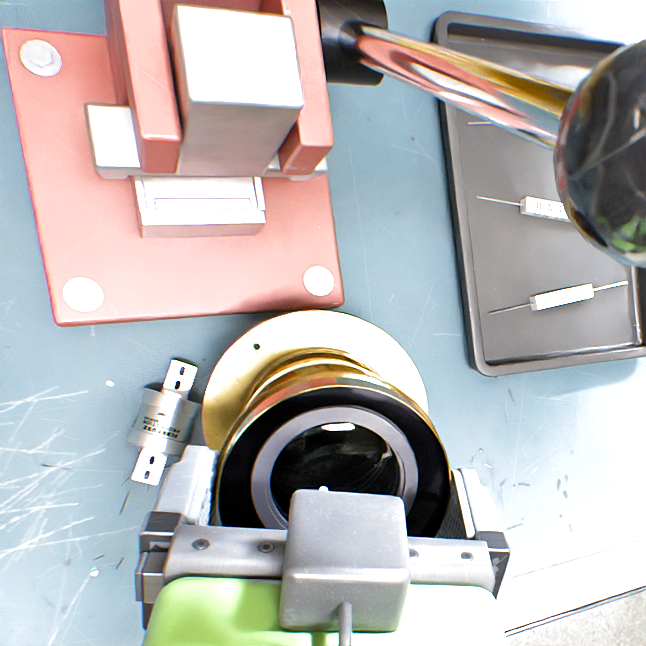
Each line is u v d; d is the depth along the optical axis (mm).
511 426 495
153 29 211
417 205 451
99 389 372
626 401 542
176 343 388
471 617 201
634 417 547
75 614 373
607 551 546
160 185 338
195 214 346
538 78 148
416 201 450
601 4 509
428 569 215
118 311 363
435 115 453
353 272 434
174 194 341
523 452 501
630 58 107
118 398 376
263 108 213
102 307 360
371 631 187
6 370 351
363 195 434
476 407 480
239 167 272
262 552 203
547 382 507
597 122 107
